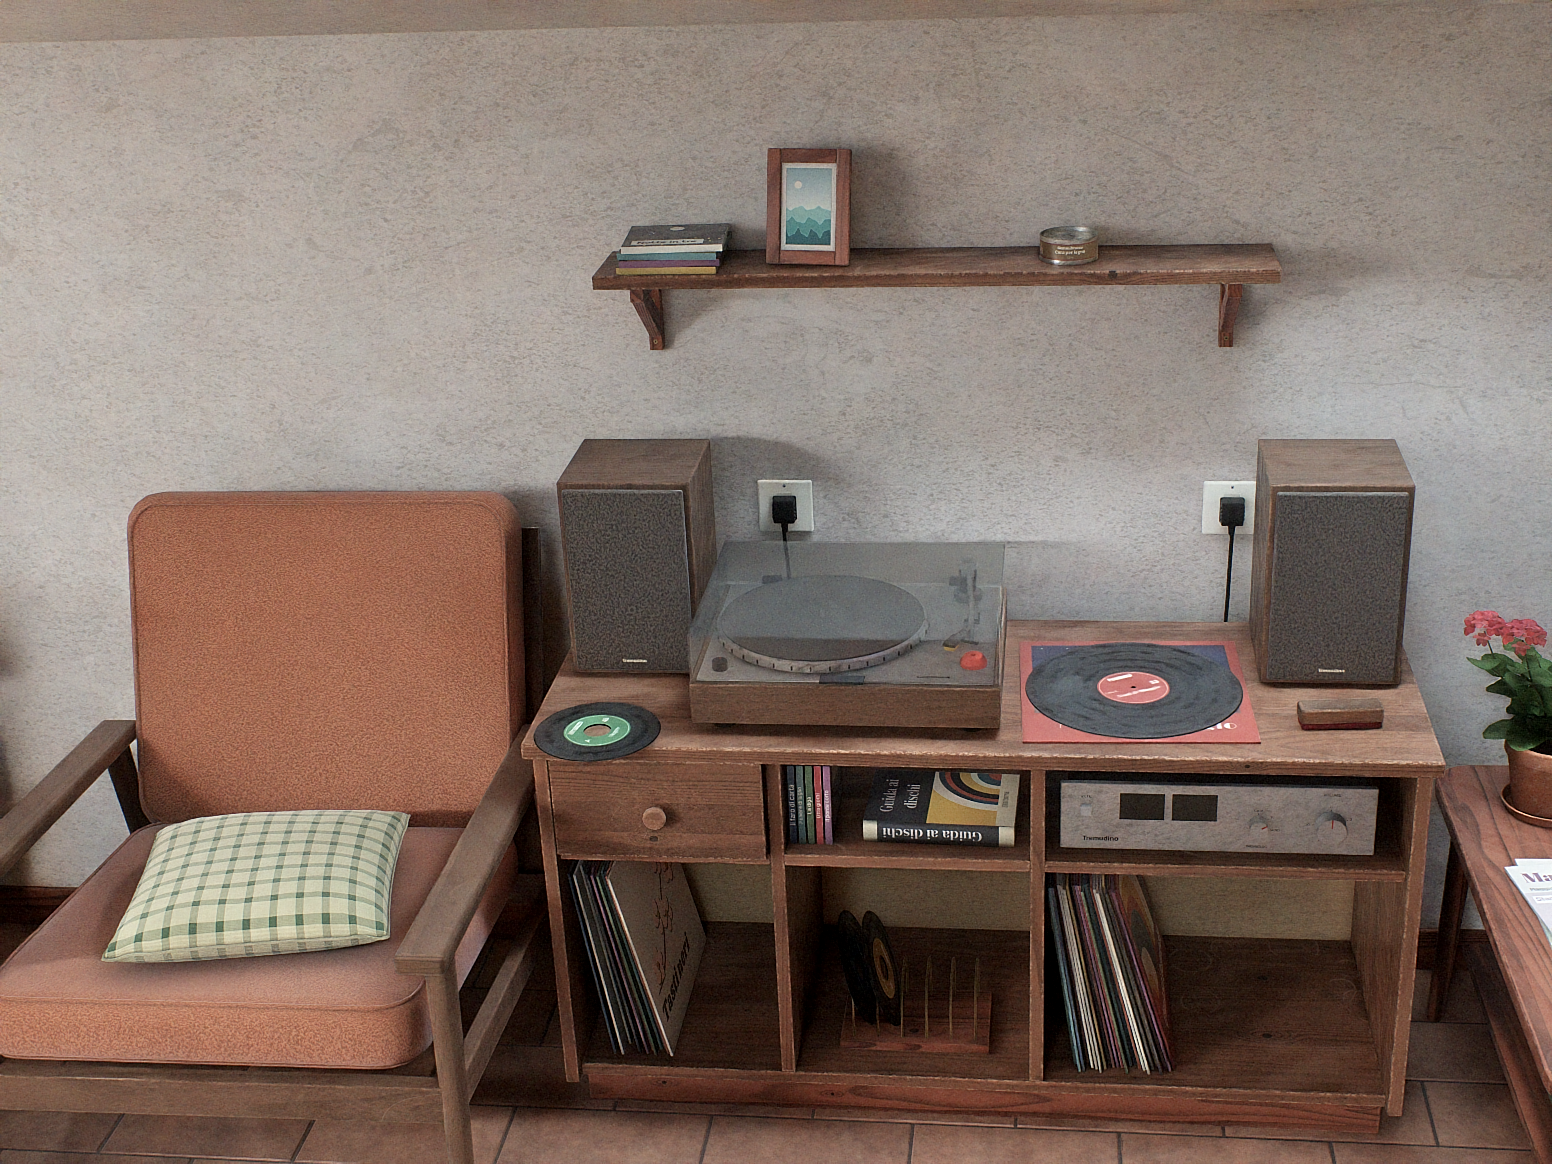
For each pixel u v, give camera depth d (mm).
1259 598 2854
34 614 3361
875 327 2991
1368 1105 2881
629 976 2978
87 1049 2587
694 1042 3053
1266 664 2831
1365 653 2795
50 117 3016
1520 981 2532
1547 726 2858
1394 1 2696
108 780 3474
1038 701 2815
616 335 3045
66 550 3305
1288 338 2924
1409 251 2854
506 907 3465
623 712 2846
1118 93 2816
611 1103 3072
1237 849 2766
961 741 2730
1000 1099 2990
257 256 3064
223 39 2938
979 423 3031
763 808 2783
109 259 3094
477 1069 2646
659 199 2954
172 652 3064
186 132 3000
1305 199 2842
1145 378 2973
